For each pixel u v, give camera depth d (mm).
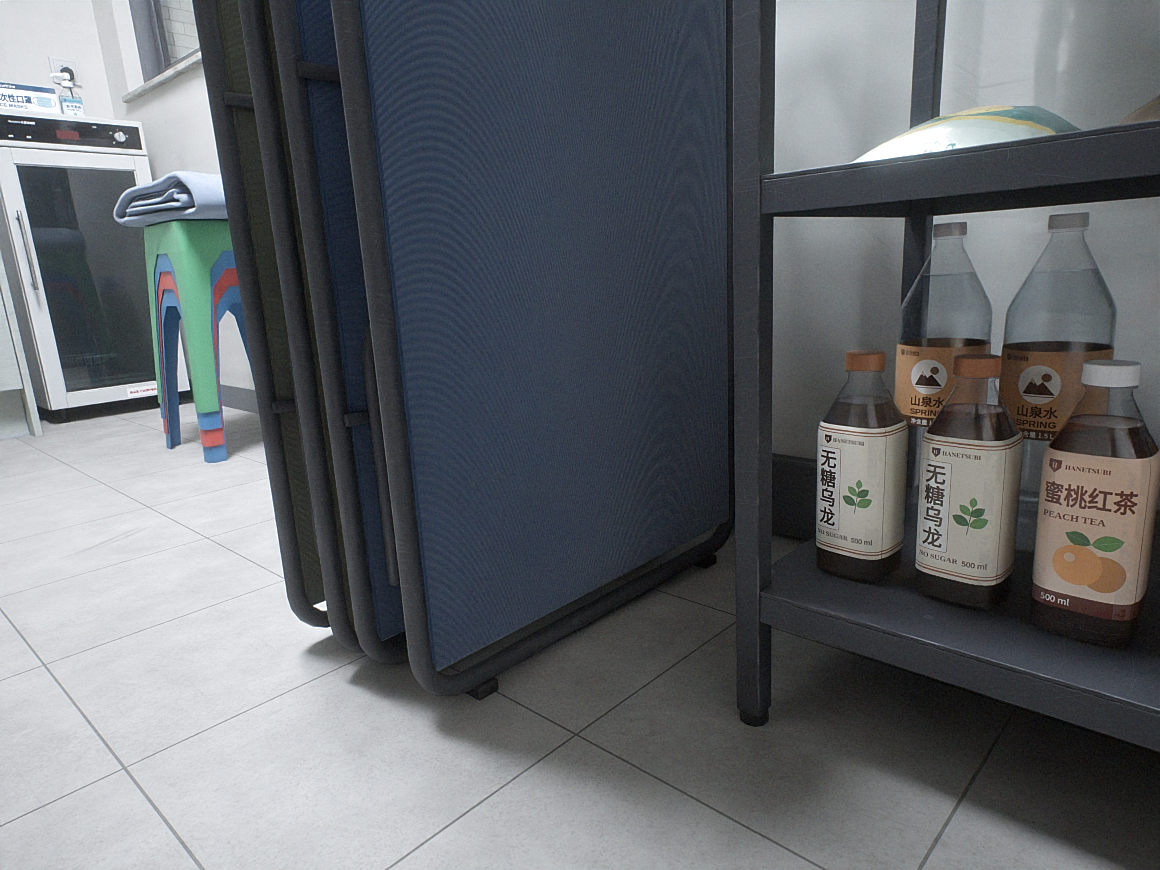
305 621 901
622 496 921
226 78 764
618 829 594
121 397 2613
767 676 708
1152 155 432
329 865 575
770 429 657
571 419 837
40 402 2558
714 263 1007
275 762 700
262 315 817
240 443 2071
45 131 2376
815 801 613
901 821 588
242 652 909
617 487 912
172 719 779
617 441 901
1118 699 499
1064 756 652
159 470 1820
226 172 775
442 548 725
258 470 1768
